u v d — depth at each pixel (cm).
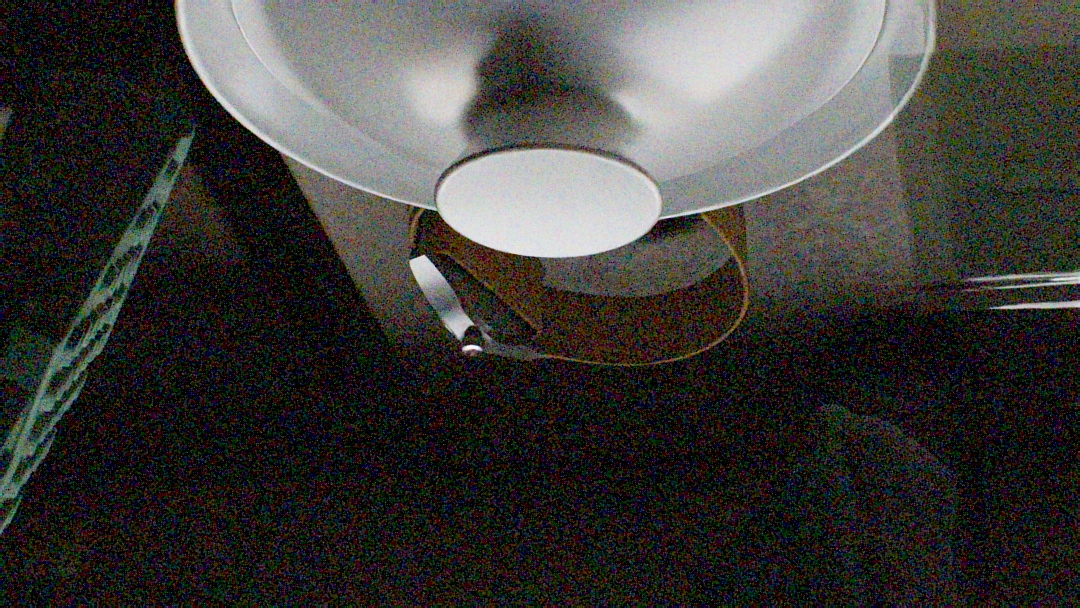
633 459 58.4
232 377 57.6
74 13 69.4
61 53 45.9
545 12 24.3
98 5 69.4
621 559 56.6
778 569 16.0
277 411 60.8
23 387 12.5
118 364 57.1
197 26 26.8
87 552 50.2
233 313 54.2
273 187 64.3
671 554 56.4
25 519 50.1
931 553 15.7
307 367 57.6
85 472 61.4
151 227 15.8
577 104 25.1
